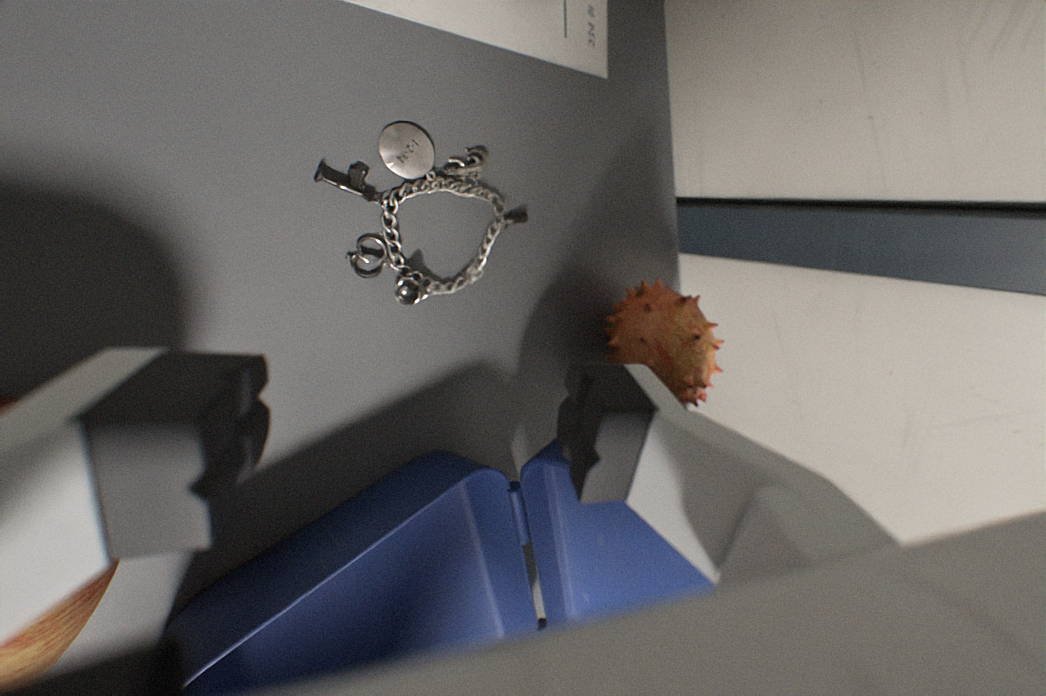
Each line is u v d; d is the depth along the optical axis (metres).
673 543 0.059
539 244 0.250
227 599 0.142
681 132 0.410
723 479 0.053
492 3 0.196
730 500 0.053
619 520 0.224
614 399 0.061
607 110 0.276
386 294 0.183
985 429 0.345
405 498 0.177
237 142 0.136
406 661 0.224
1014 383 0.318
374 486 0.189
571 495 0.235
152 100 0.120
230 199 0.138
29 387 0.113
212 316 0.139
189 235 0.132
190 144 0.128
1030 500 0.346
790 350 0.434
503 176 0.221
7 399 0.100
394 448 0.200
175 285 0.131
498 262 0.228
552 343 0.275
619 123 0.288
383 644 0.210
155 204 0.125
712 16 0.347
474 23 0.191
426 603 0.227
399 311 0.189
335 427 0.177
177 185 0.127
